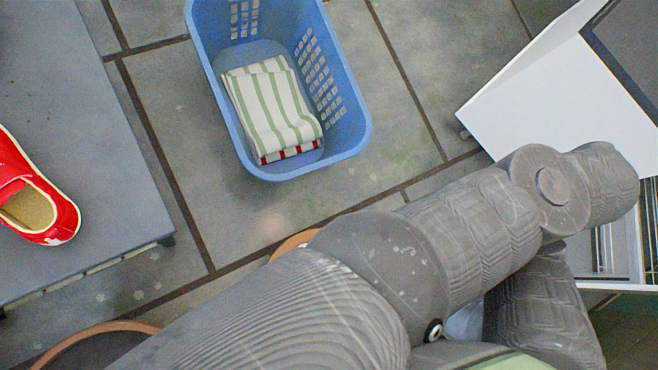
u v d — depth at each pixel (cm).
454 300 5.9
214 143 133.5
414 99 157.6
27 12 54.3
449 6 170.8
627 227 117.2
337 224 5.8
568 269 8.3
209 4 119.0
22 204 49.2
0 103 51.4
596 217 7.7
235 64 140.2
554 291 7.1
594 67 102.6
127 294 118.4
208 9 120.3
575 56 104.3
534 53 137.5
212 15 123.5
